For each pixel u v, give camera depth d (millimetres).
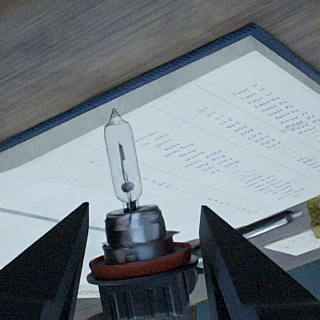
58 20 320
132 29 340
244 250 237
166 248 251
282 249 775
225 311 242
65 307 240
